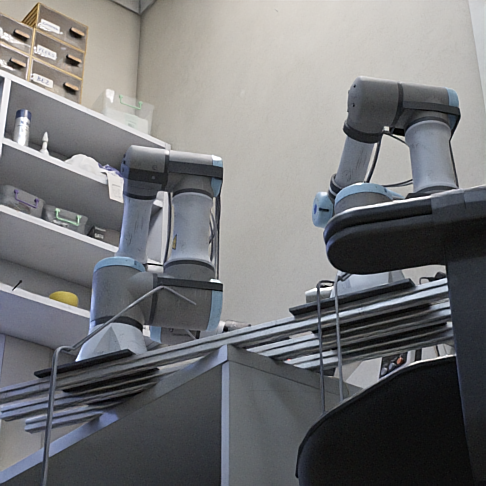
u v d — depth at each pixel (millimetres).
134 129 3145
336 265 1050
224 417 1415
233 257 2718
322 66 2656
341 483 1027
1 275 2905
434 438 1003
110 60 3550
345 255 1032
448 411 991
